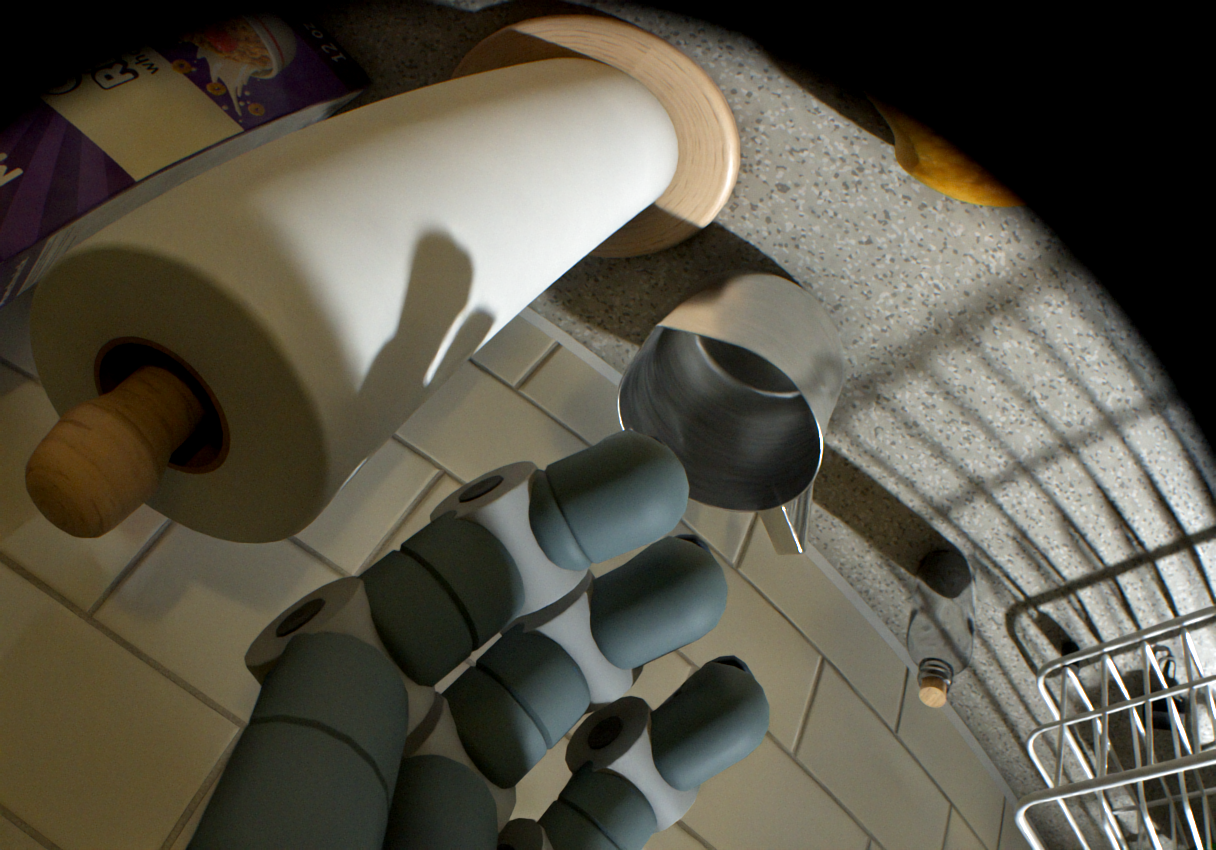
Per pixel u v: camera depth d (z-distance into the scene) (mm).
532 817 307
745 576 379
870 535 371
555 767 314
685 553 150
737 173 218
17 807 233
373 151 121
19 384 247
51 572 247
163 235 100
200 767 260
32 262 181
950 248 195
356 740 108
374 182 120
